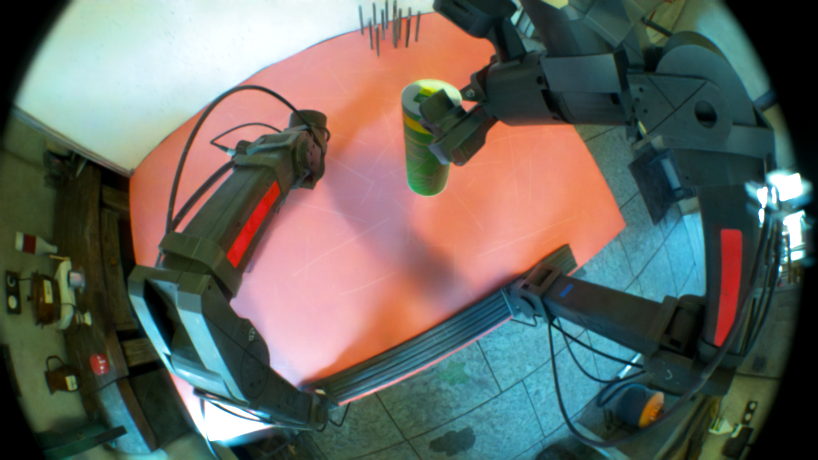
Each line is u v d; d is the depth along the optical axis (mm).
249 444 894
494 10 111
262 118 573
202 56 424
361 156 558
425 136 277
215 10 323
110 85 260
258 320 506
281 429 1088
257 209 210
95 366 295
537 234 540
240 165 236
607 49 71
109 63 208
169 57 350
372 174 553
